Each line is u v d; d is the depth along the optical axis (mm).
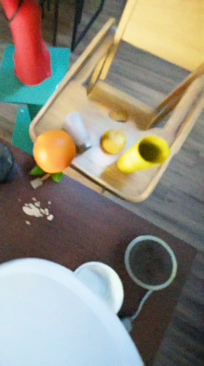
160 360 885
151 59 1298
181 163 1109
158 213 1047
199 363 874
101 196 350
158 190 1078
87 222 340
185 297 942
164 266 294
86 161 390
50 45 1373
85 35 1379
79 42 1359
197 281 956
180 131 394
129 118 592
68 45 1364
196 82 438
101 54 472
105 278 301
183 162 1110
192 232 1014
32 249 334
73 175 803
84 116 416
